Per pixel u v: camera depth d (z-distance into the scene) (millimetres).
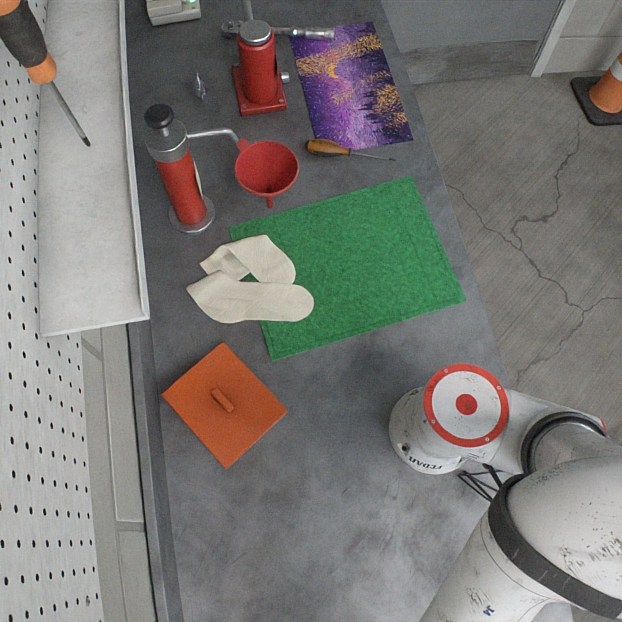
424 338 1012
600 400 1889
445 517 905
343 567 877
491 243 2097
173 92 1204
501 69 2334
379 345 1007
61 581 436
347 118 1180
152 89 1207
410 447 906
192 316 1023
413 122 1180
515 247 2092
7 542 363
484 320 1025
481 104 2328
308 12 1292
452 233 1088
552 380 1913
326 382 982
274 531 895
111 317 501
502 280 2044
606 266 2068
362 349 1004
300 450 940
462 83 2367
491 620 397
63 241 527
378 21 1284
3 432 394
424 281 1047
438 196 1117
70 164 558
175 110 1187
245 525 898
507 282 2041
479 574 396
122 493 737
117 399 794
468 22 2057
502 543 376
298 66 1229
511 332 1973
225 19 1283
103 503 654
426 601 860
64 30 626
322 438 948
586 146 2262
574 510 353
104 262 520
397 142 1160
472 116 2305
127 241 528
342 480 924
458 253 1073
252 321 1021
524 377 1916
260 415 898
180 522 899
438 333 1015
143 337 934
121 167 557
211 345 1004
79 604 460
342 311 1025
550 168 2219
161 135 866
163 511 857
